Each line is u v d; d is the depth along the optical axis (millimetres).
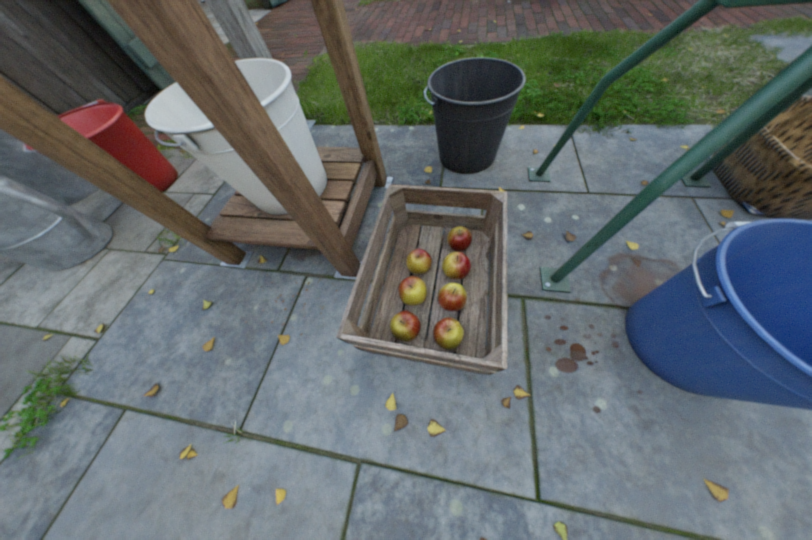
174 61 236
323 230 481
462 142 732
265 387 548
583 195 758
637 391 482
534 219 726
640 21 1381
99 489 478
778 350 280
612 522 395
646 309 483
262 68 540
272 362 576
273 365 572
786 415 443
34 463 511
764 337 288
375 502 432
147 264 769
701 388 423
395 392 519
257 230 615
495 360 371
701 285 344
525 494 420
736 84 961
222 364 584
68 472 497
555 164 838
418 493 433
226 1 714
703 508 393
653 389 482
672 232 661
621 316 560
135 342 634
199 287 705
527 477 431
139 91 1387
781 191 594
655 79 1033
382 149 973
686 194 722
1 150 787
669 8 1441
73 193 950
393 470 453
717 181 736
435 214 656
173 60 235
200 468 481
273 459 478
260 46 838
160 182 938
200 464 484
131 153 833
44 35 1063
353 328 422
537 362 525
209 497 456
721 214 677
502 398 496
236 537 425
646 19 1389
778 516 381
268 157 329
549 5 1651
